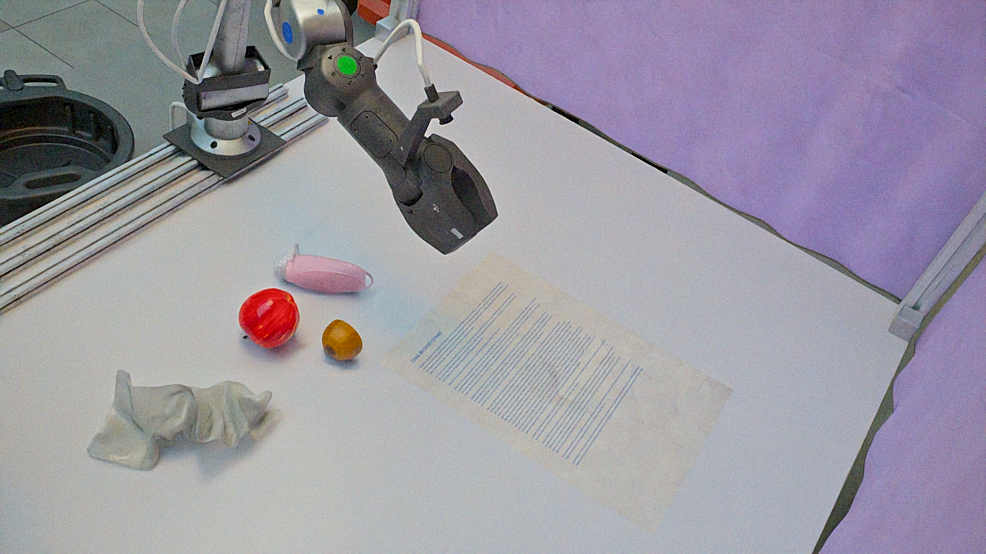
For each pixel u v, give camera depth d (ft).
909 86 4.613
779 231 5.427
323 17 3.626
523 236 4.974
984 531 2.191
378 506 3.677
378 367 4.160
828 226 5.252
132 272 4.251
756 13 4.872
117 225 4.342
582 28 5.495
